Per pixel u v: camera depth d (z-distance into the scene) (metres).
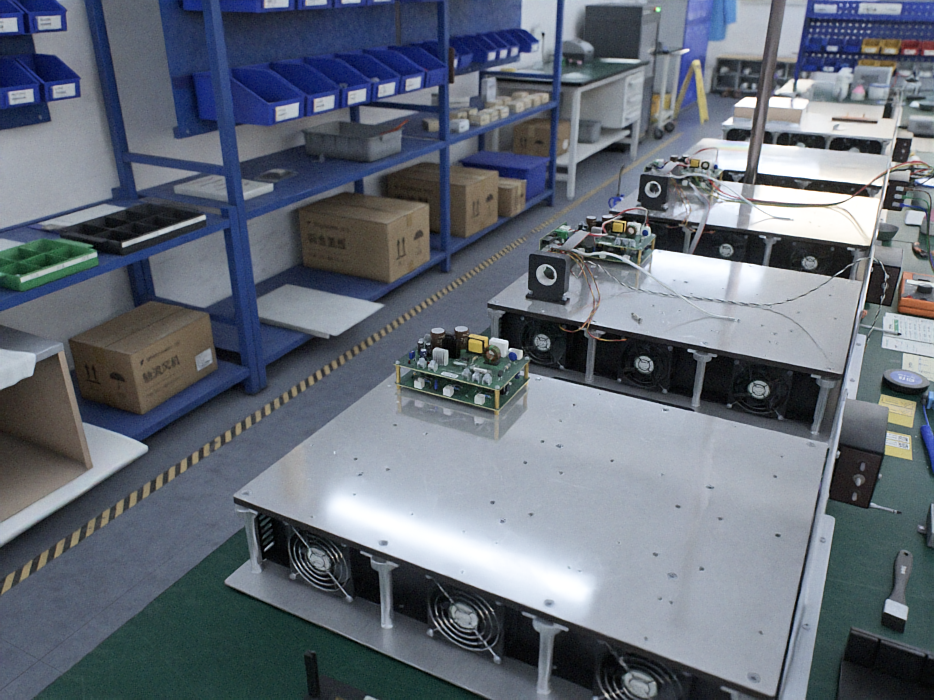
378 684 0.833
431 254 4.157
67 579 2.118
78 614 2.004
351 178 3.302
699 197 2.076
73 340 2.653
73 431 2.310
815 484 0.945
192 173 3.345
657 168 2.160
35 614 2.004
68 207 2.862
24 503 2.181
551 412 1.097
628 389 1.396
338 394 3.039
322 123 4.039
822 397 1.237
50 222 2.654
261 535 0.974
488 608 0.820
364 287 3.726
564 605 0.765
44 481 2.274
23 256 2.312
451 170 4.587
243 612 0.925
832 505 1.113
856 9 5.013
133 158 2.892
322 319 3.324
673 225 2.004
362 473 0.964
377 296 3.675
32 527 2.314
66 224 2.634
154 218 2.605
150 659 0.862
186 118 2.802
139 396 2.631
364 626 0.893
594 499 0.917
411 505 0.906
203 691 0.824
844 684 0.827
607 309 1.428
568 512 0.895
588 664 0.834
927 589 0.963
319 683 0.813
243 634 0.895
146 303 2.945
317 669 0.803
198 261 3.479
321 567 0.917
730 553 0.834
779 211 2.006
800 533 0.863
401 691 0.825
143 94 3.046
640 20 6.474
